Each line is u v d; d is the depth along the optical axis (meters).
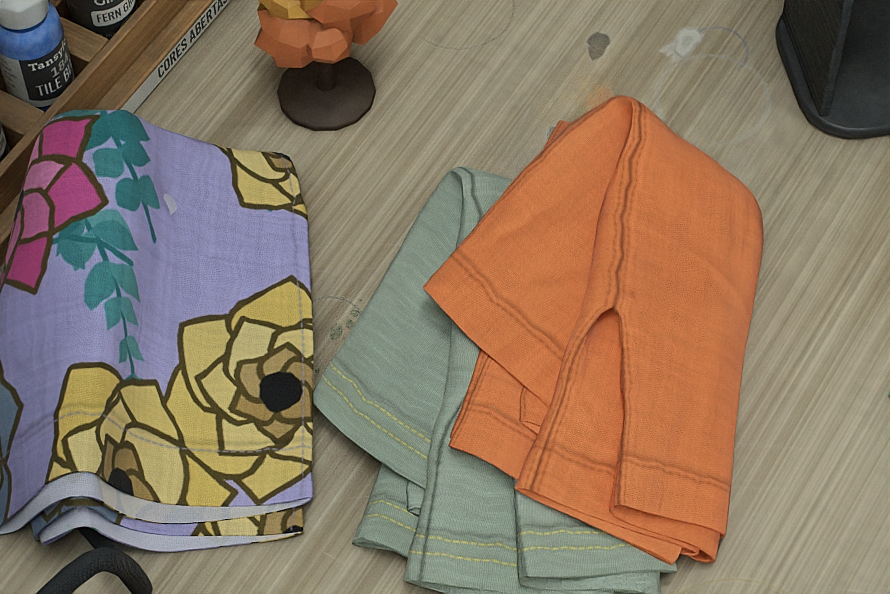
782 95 0.819
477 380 0.707
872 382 0.747
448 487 0.698
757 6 0.844
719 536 0.704
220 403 0.736
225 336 0.748
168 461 0.721
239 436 0.731
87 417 0.690
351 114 0.812
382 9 0.773
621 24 0.840
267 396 0.738
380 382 0.729
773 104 0.817
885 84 0.813
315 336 0.761
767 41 0.834
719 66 0.827
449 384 0.712
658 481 0.693
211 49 0.835
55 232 0.726
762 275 0.773
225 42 0.837
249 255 0.765
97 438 0.690
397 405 0.723
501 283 0.720
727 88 0.821
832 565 0.708
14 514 0.714
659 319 0.715
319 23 0.767
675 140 0.748
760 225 0.764
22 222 0.736
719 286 0.735
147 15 0.809
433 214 0.754
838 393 0.745
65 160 0.736
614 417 0.700
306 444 0.725
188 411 0.731
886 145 0.805
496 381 0.706
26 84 0.778
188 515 0.716
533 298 0.716
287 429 0.731
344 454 0.734
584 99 0.819
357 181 0.799
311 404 0.734
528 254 0.725
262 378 0.742
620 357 0.708
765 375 0.750
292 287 0.759
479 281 0.720
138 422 0.717
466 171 0.747
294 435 0.729
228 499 0.719
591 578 0.692
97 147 0.738
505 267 0.722
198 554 0.714
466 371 0.711
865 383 0.747
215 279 0.758
